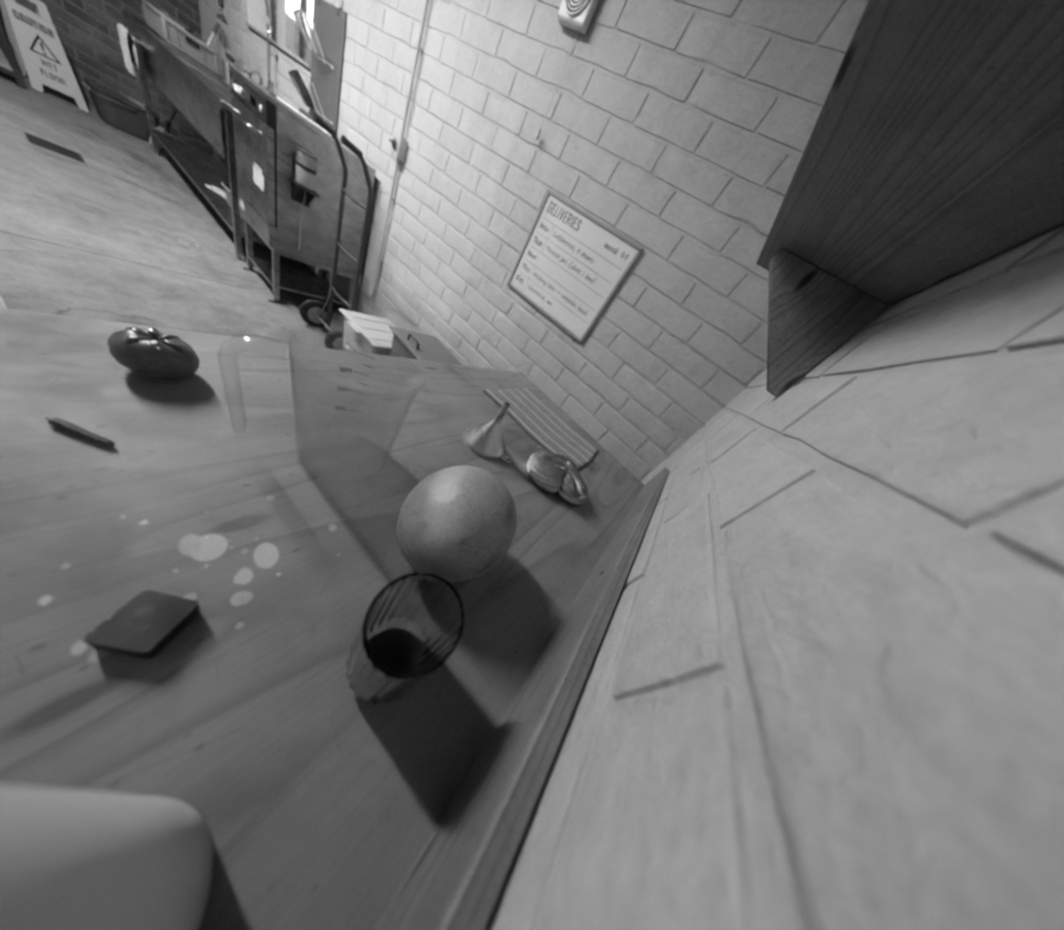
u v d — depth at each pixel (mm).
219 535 229
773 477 258
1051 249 203
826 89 800
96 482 212
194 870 109
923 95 203
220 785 153
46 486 197
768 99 864
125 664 164
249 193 1712
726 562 212
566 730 192
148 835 81
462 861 135
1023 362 142
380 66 1650
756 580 166
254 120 1478
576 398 1452
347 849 160
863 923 58
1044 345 145
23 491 190
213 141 1796
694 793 100
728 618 164
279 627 210
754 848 81
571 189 1233
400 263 1953
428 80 1496
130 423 251
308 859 152
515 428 666
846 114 243
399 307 2064
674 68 963
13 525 178
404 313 2049
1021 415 120
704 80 930
